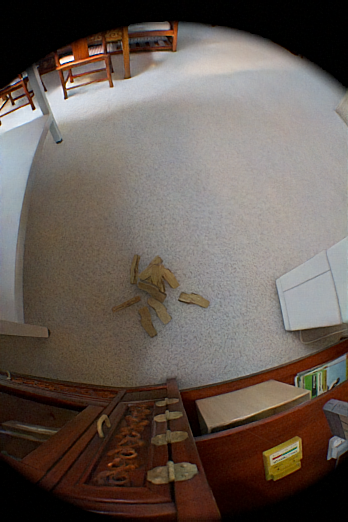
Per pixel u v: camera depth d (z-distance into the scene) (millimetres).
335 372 600
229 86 1211
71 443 235
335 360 615
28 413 449
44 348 722
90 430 295
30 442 270
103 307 775
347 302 433
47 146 978
